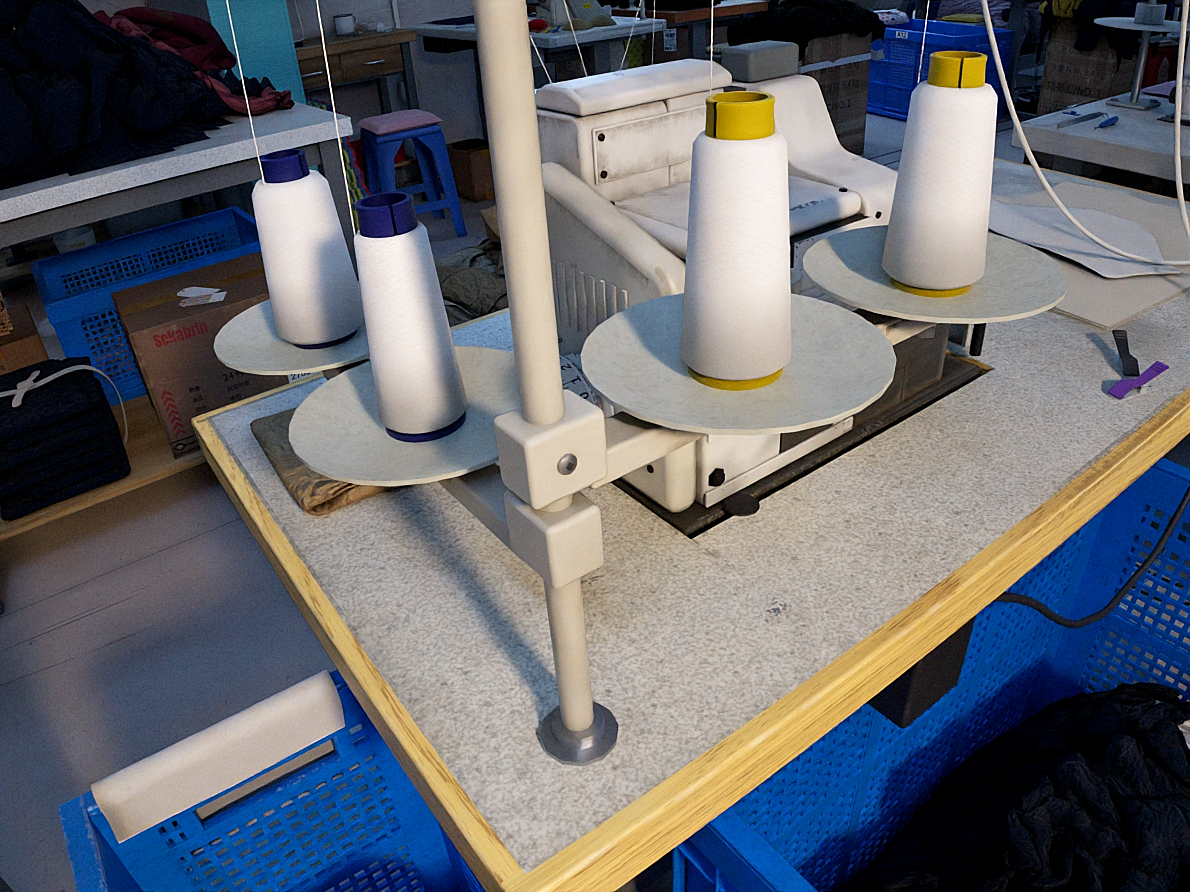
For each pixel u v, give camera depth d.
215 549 1.818
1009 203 1.056
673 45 4.671
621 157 0.552
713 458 0.556
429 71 4.116
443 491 0.609
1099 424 0.620
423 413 0.408
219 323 1.732
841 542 0.530
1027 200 1.064
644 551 0.537
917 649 0.483
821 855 0.870
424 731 0.429
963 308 0.411
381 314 0.384
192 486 2.038
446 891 0.910
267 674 1.496
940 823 0.878
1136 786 0.708
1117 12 3.654
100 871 0.558
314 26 3.710
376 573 0.538
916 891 0.713
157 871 0.663
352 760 0.742
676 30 4.632
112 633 1.609
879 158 4.098
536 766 0.406
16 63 1.423
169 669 1.519
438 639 0.484
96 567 1.790
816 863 0.874
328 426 0.433
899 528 0.537
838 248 0.475
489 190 3.895
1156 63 4.135
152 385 1.707
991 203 1.042
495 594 0.513
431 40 3.632
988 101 0.374
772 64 0.592
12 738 1.391
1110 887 0.654
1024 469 0.579
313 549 0.563
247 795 0.723
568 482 0.325
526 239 0.276
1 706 1.456
